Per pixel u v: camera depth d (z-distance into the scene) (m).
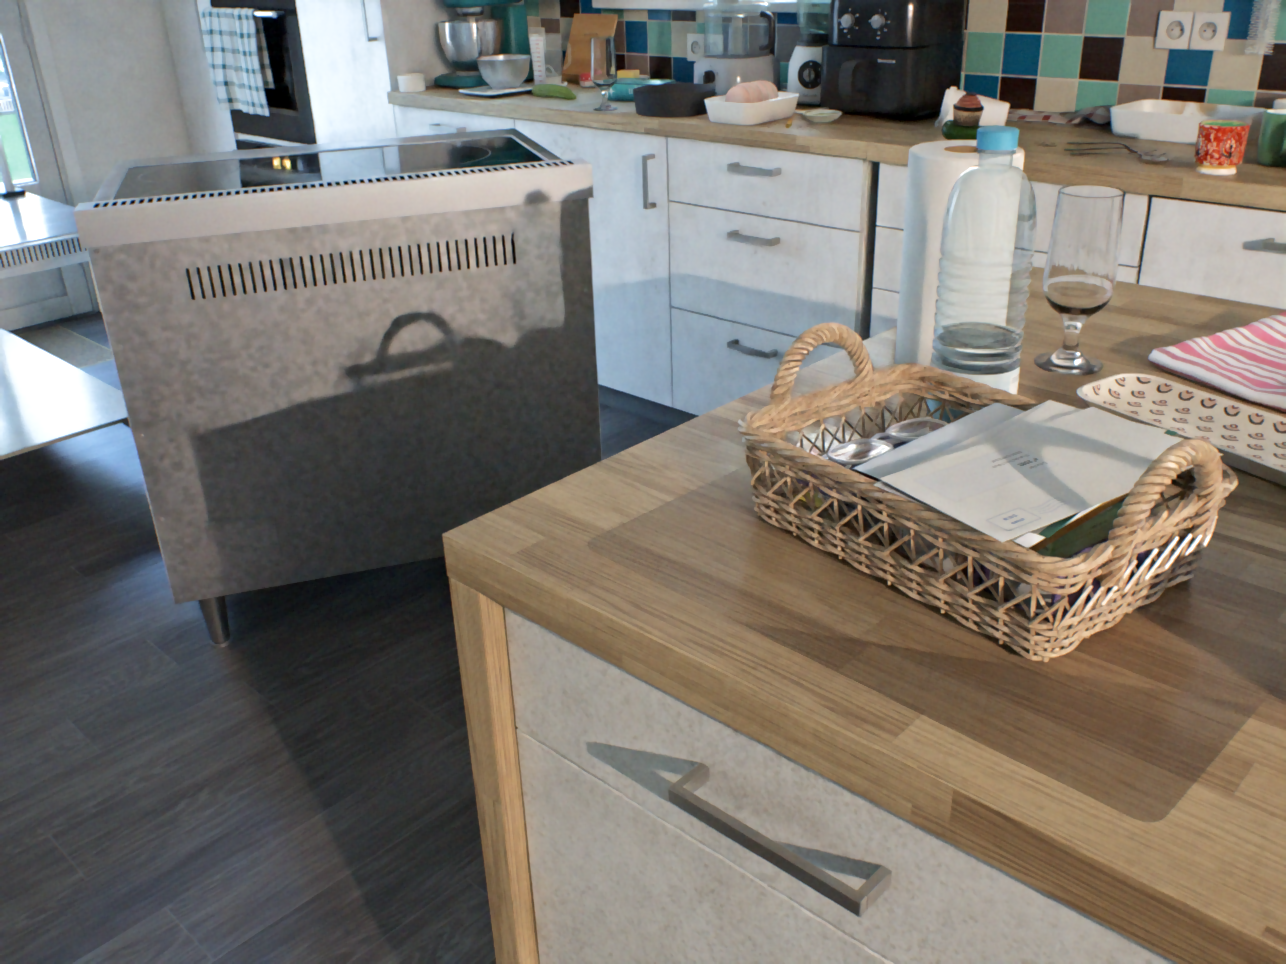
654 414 3.428
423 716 2.166
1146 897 0.566
